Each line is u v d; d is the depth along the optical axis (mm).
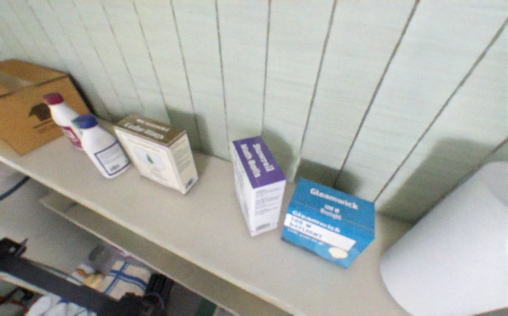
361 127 331
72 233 1054
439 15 218
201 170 495
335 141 366
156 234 369
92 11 399
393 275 306
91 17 410
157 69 428
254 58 329
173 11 335
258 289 312
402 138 316
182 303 923
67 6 417
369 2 233
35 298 1151
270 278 324
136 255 654
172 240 363
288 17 274
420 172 339
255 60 331
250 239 371
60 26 463
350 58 276
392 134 318
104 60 476
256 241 369
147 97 499
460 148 292
